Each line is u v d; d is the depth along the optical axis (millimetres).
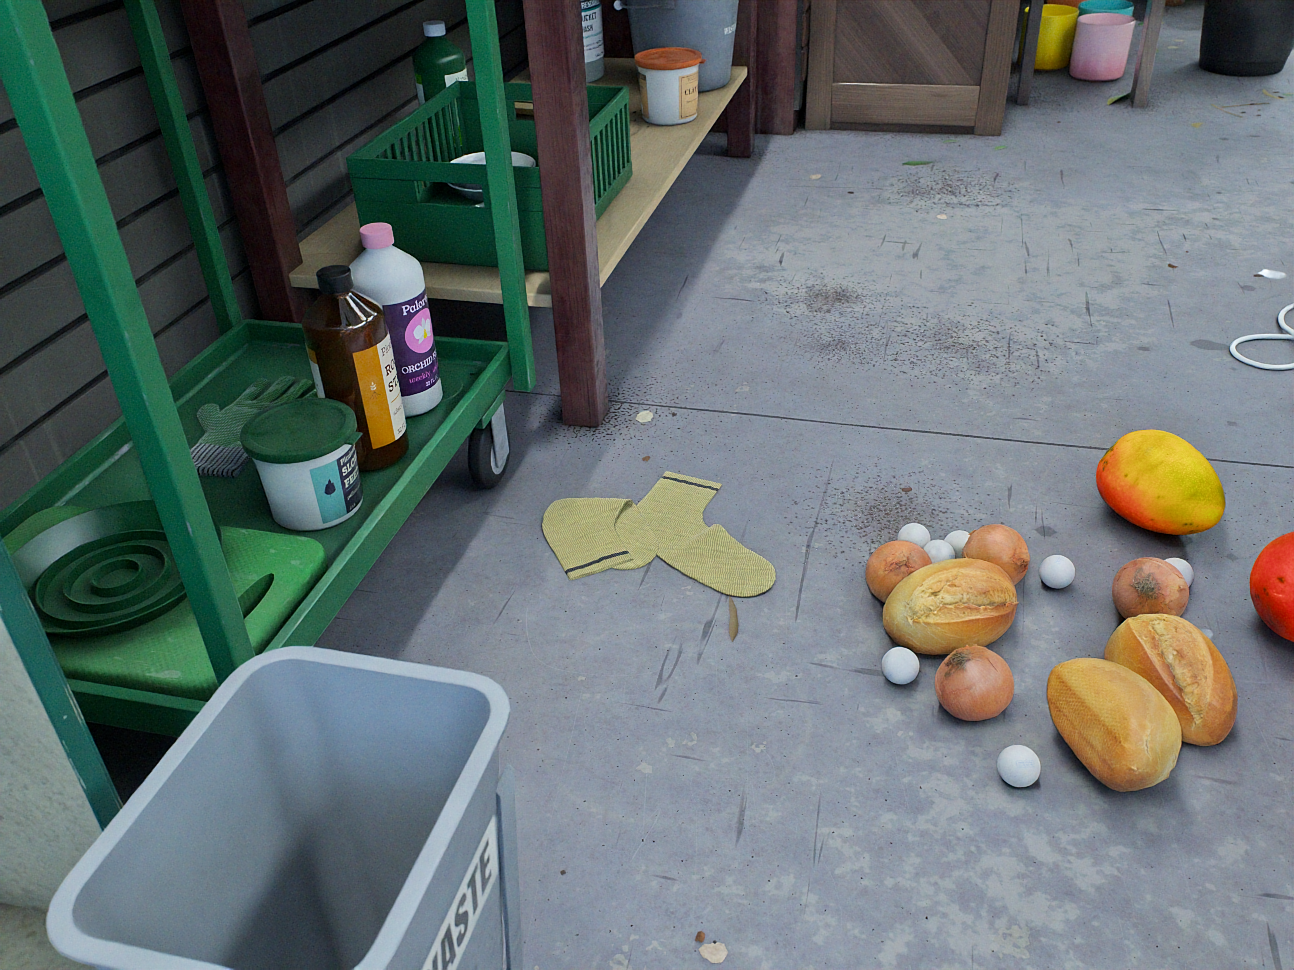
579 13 1345
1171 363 1713
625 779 1085
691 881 988
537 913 968
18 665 683
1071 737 1059
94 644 1013
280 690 754
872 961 920
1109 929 937
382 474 1276
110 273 709
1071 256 2053
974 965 914
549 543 1397
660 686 1187
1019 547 1262
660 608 1290
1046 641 1221
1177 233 2118
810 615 1270
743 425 1615
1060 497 1439
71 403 1348
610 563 1353
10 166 1225
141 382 748
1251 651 1198
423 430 1352
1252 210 2192
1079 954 919
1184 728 1076
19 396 1270
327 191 1840
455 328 1911
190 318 1540
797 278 2024
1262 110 2692
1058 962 914
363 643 1261
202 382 1468
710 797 1063
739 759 1100
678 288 2009
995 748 1100
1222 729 1070
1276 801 1038
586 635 1257
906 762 1089
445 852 615
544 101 1371
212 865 710
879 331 1840
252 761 743
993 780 1068
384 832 812
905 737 1115
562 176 1419
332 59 1813
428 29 1888
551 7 1307
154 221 1450
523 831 1039
